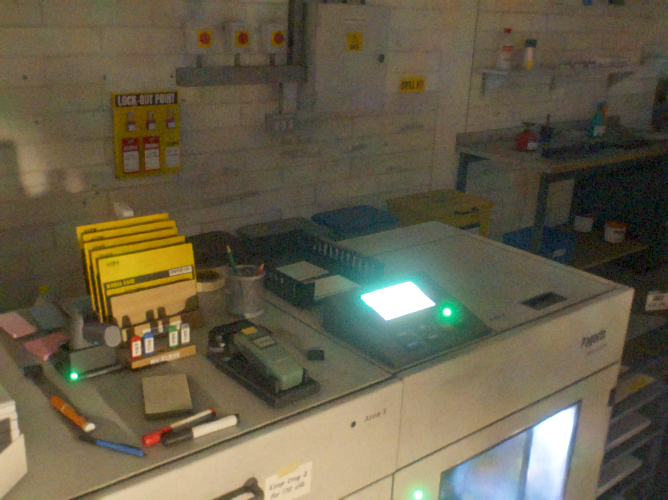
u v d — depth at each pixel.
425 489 1.576
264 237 2.010
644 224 4.981
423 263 2.051
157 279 1.566
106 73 2.958
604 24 5.062
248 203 3.580
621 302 1.914
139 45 3.013
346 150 3.885
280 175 3.656
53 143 2.902
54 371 1.388
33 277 3.001
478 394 1.604
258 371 1.395
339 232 3.641
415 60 4.022
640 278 4.927
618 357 1.994
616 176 5.080
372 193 4.095
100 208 3.102
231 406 1.299
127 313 1.506
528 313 1.750
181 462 1.139
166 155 3.182
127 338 1.492
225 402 1.311
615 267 5.115
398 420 1.438
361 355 1.511
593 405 1.978
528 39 4.337
